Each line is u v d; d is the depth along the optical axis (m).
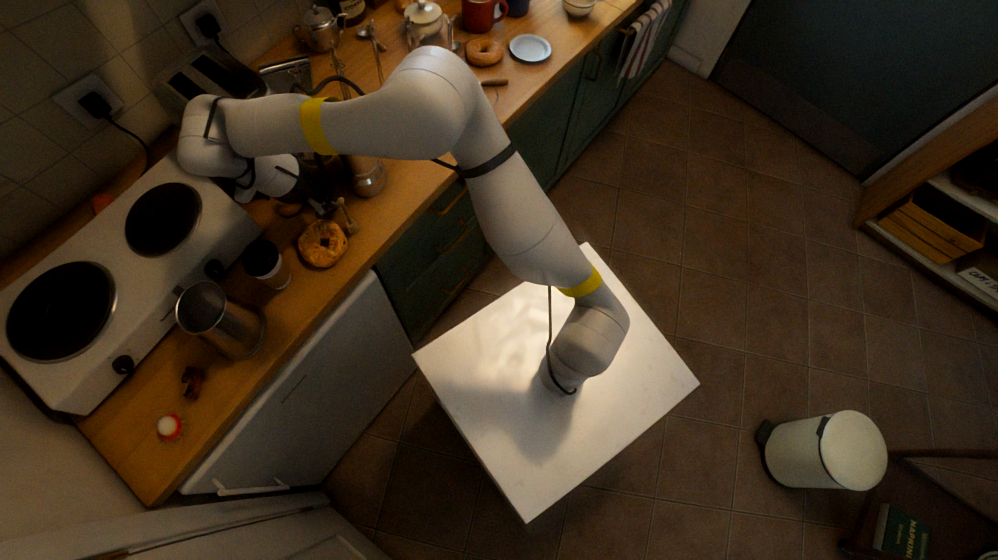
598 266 1.076
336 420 1.219
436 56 0.437
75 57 0.714
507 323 1.013
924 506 1.463
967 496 1.605
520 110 1.023
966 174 1.635
